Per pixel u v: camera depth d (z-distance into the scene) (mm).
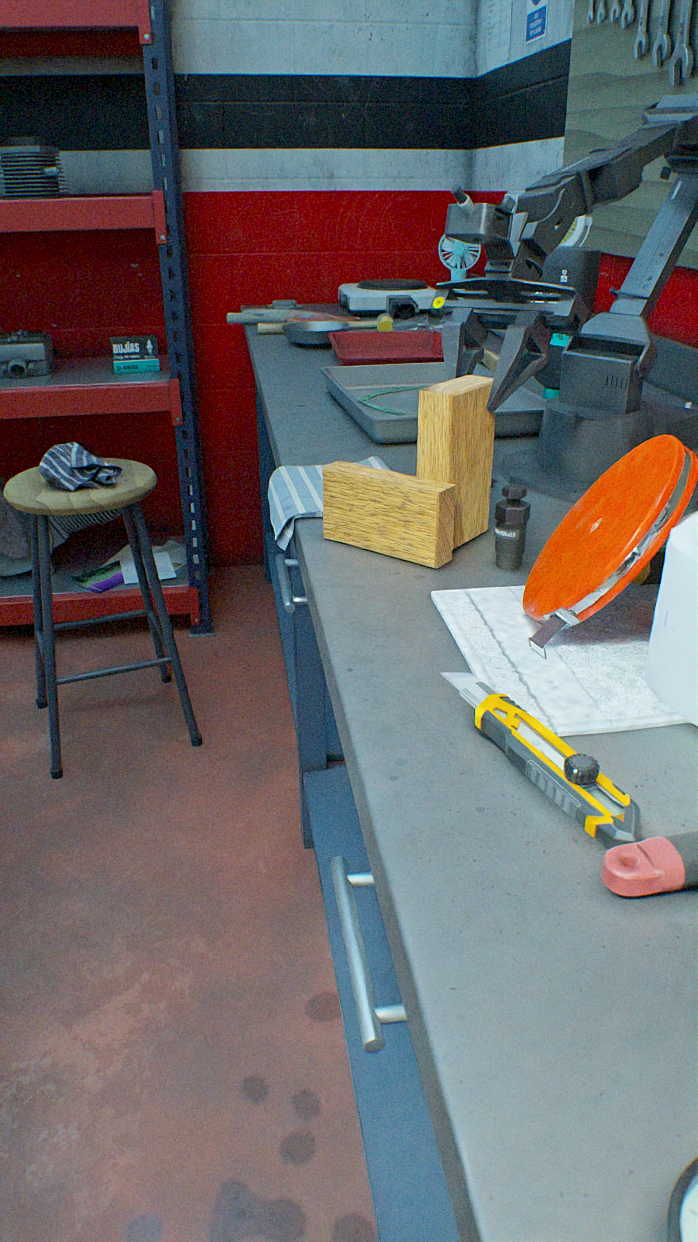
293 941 1513
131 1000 1399
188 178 2461
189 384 2232
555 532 732
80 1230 1074
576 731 551
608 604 716
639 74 1485
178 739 2069
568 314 765
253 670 2363
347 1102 1240
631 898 425
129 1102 1237
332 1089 1258
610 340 984
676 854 421
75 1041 1328
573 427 976
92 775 1941
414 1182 960
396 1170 972
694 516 595
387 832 470
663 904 421
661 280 986
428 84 2444
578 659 633
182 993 1412
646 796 497
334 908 1340
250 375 2733
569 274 1290
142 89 2344
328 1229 1080
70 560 2692
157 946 1501
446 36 2396
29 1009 1380
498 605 714
